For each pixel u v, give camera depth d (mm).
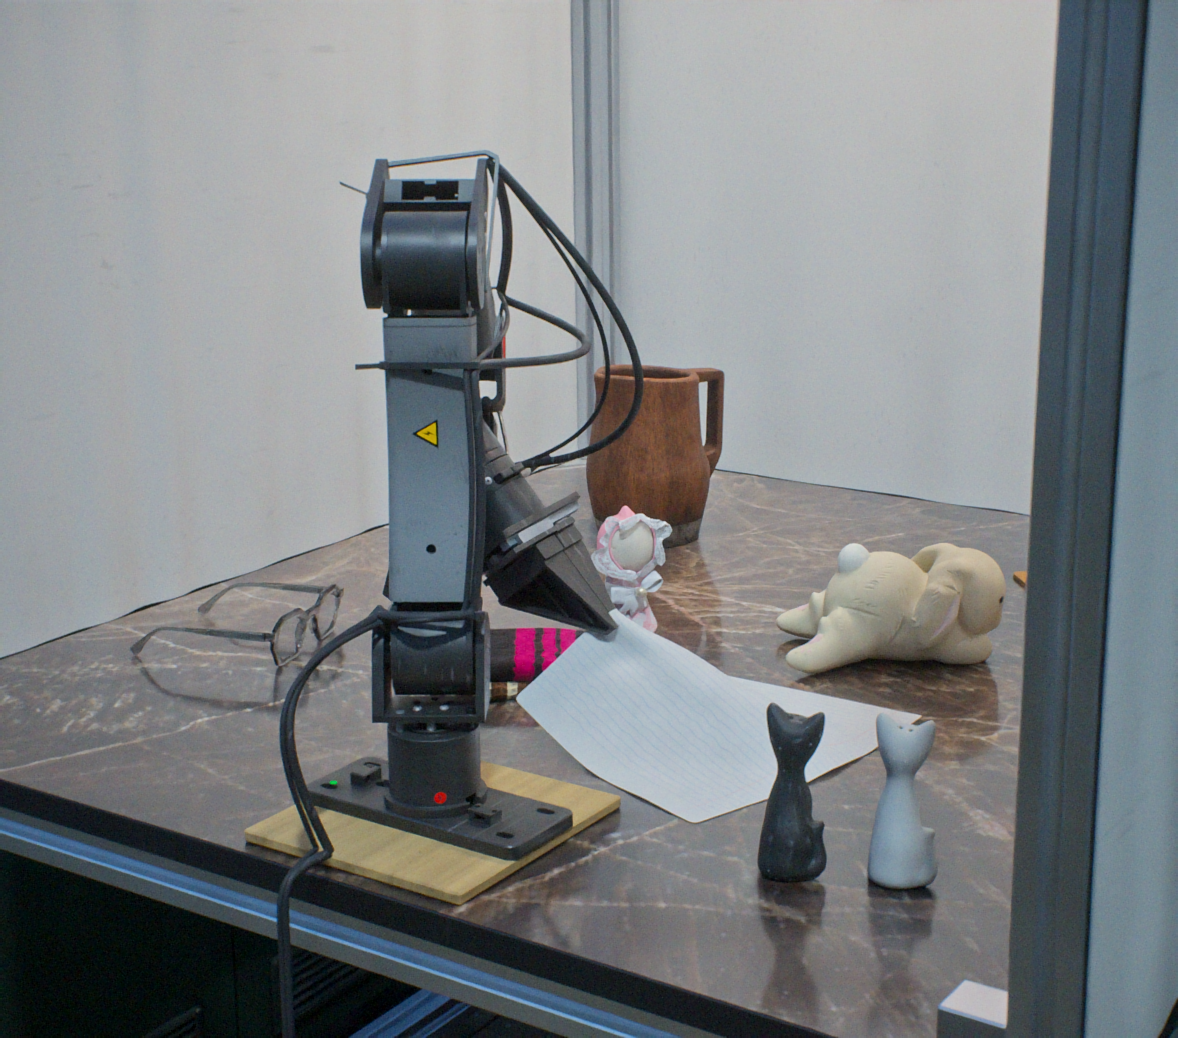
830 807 1430
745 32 2254
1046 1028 1058
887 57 2165
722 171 2312
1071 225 940
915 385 2237
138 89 1802
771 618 1848
